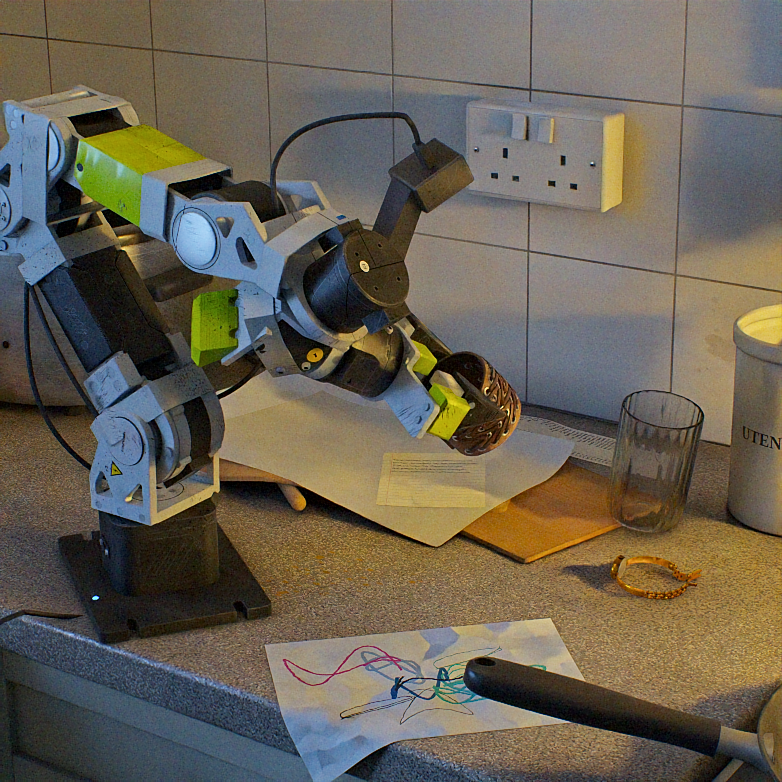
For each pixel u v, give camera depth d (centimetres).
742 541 144.9
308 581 139.1
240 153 186.5
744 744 108.7
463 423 128.3
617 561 137.9
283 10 178.1
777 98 151.6
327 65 177.0
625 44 158.1
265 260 118.4
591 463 160.9
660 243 161.8
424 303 178.7
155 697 128.3
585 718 109.0
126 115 131.6
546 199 163.3
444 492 152.6
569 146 160.3
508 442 161.8
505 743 116.3
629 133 160.4
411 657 127.2
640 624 131.6
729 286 159.2
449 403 122.6
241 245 120.2
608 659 126.7
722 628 130.8
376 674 124.9
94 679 131.6
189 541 135.0
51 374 171.2
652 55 157.0
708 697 121.5
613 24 158.2
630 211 162.6
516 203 169.2
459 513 148.9
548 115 160.6
